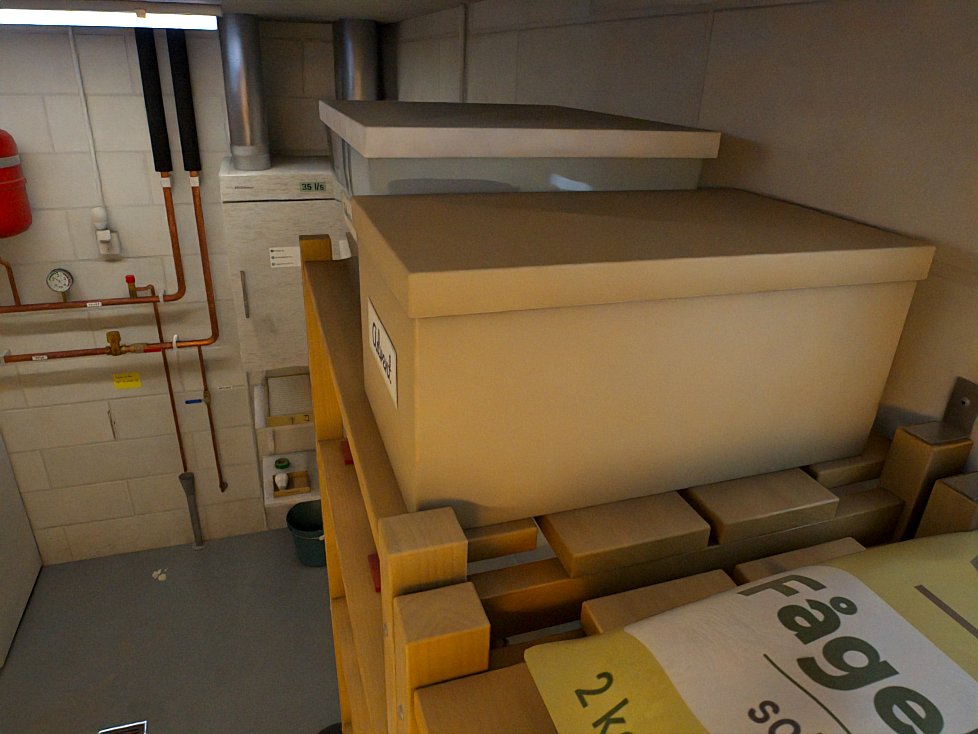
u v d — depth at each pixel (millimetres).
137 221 2485
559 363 382
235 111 2118
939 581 285
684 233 436
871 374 476
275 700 2361
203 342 2672
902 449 489
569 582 403
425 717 312
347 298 801
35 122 2250
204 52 2333
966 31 456
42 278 2456
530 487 413
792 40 610
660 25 805
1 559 2484
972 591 280
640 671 269
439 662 327
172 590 2829
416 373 355
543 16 1120
